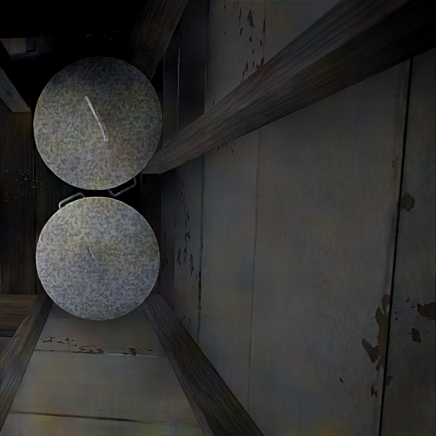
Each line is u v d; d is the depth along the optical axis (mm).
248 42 423
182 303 741
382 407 230
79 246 594
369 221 236
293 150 325
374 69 219
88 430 432
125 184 1009
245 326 434
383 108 224
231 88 476
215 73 539
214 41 543
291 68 230
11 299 1084
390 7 153
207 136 434
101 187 600
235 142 463
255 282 403
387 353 226
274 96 273
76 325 809
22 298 1079
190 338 657
